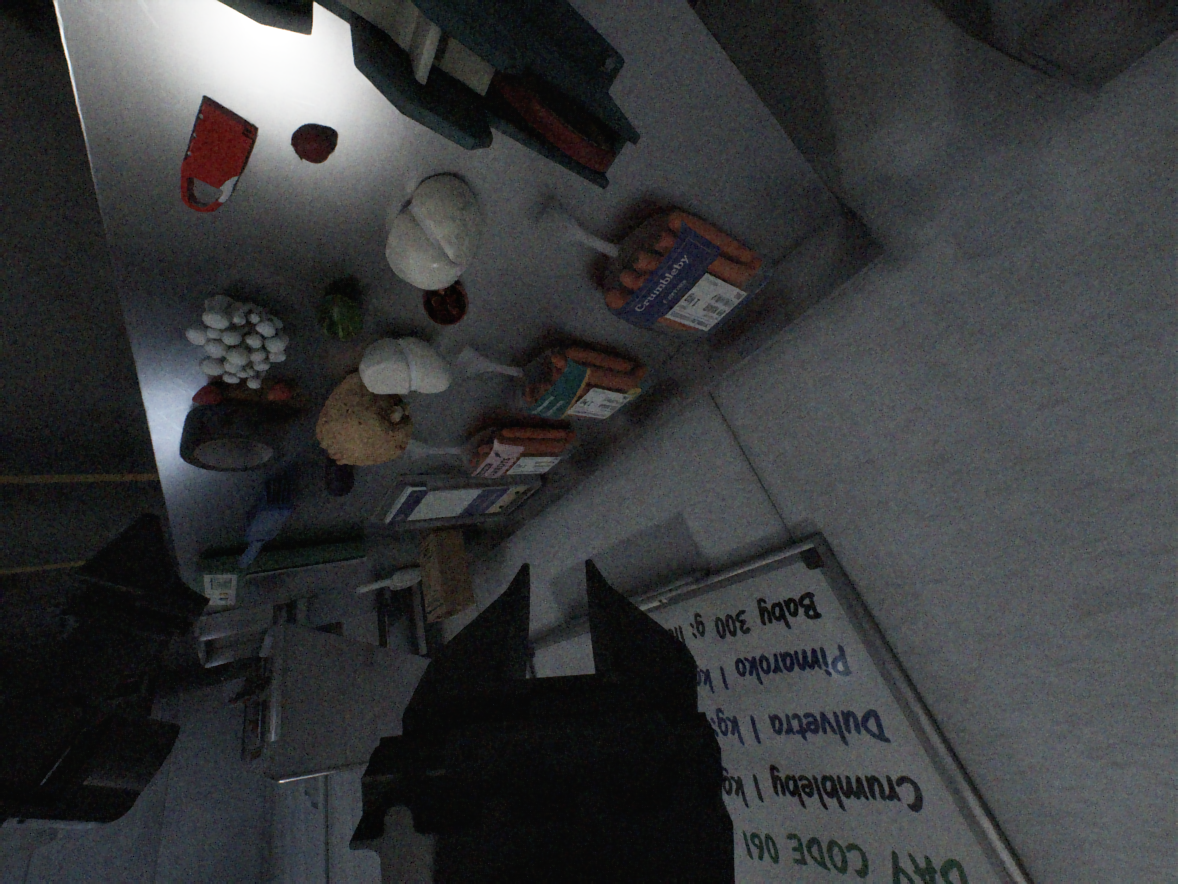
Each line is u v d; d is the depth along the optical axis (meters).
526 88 0.229
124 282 0.352
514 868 0.080
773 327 0.619
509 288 0.495
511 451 0.772
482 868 0.080
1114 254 0.403
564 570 1.049
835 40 0.622
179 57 0.251
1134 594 0.381
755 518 0.668
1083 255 0.419
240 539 0.855
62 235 1.022
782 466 0.640
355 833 0.079
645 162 0.409
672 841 0.082
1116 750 0.383
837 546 0.573
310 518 0.875
